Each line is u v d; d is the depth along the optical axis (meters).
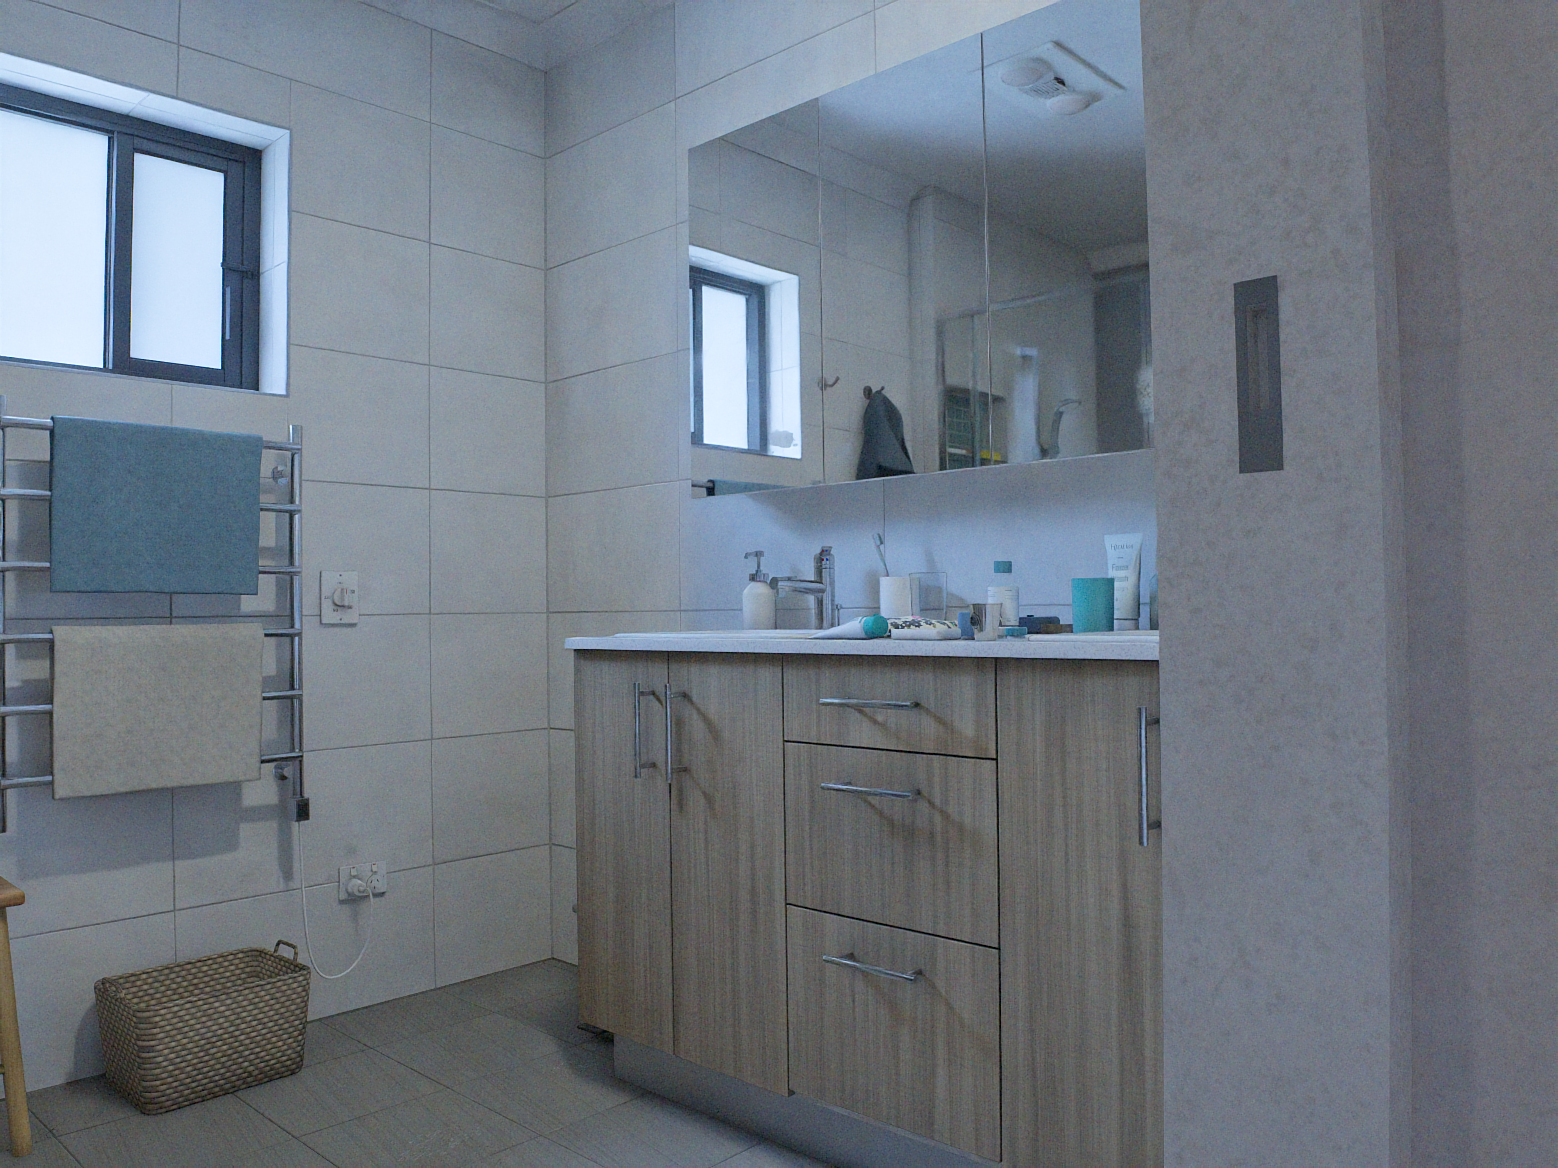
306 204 2.616
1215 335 0.704
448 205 2.886
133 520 2.230
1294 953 0.669
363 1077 2.262
